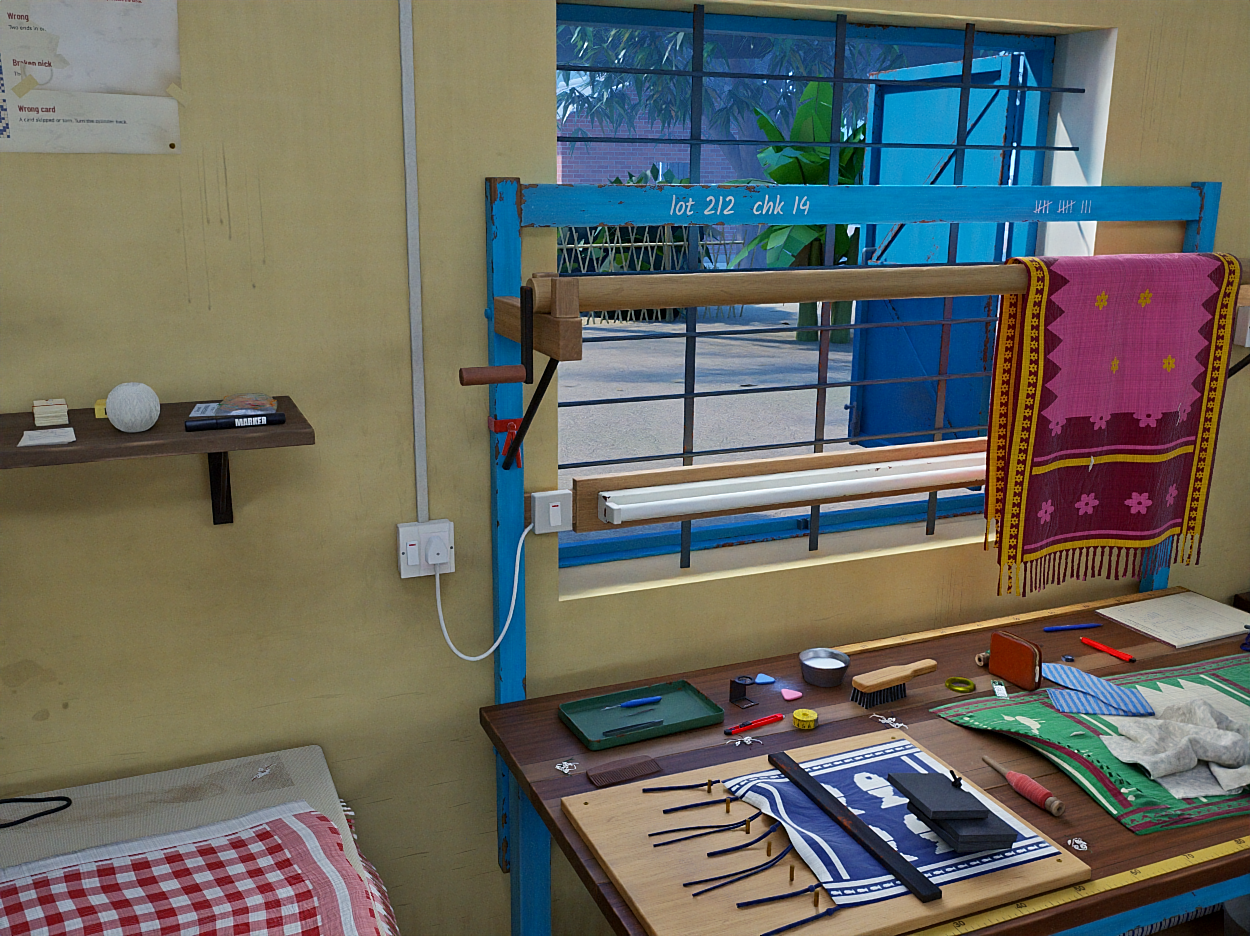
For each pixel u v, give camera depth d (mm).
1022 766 1866
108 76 1645
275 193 1770
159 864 1617
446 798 2129
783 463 2198
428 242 1878
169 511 1819
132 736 1879
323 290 1831
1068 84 2445
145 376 1759
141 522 1806
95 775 1870
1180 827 1696
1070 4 2256
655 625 2218
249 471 1852
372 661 2010
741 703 2079
